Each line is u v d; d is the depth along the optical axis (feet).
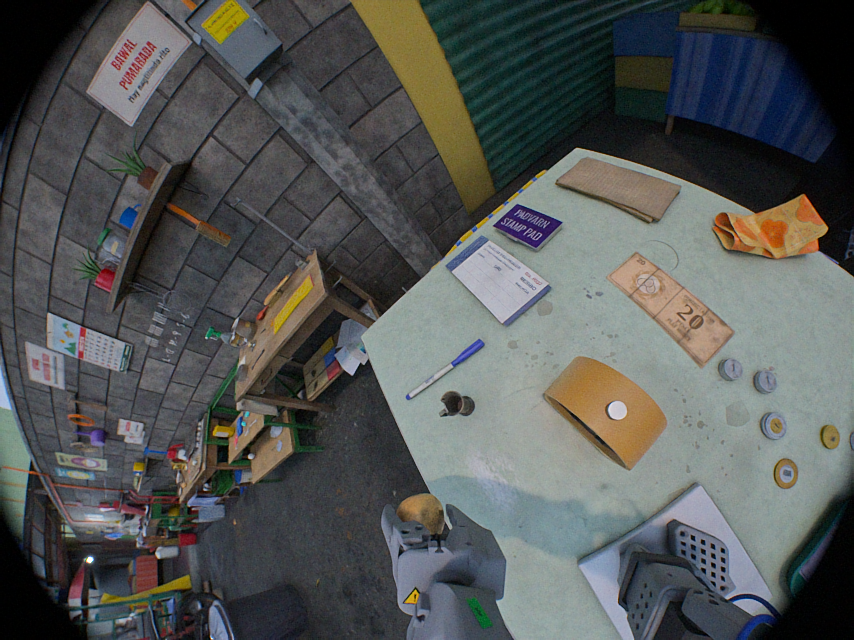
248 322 3.503
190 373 3.726
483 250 1.172
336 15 1.471
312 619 2.731
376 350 1.308
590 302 0.799
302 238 3.418
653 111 3.170
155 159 1.551
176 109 1.363
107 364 2.398
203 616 3.102
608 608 0.327
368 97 2.398
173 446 4.230
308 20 1.399
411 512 0.519
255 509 4.985
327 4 1.329
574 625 0.355
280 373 5.037
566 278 0.892
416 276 5.268
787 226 0.306
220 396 4.413
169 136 1.501
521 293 0.958
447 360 1.042
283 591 3.031
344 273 4.307
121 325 2.337
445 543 0.313
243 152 2.143
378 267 4.613
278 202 2.844
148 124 1.266
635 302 0.695
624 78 3.074
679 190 0.679
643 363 0.613
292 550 3.766
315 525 3.792
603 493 0.525
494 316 1.009
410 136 3.065
